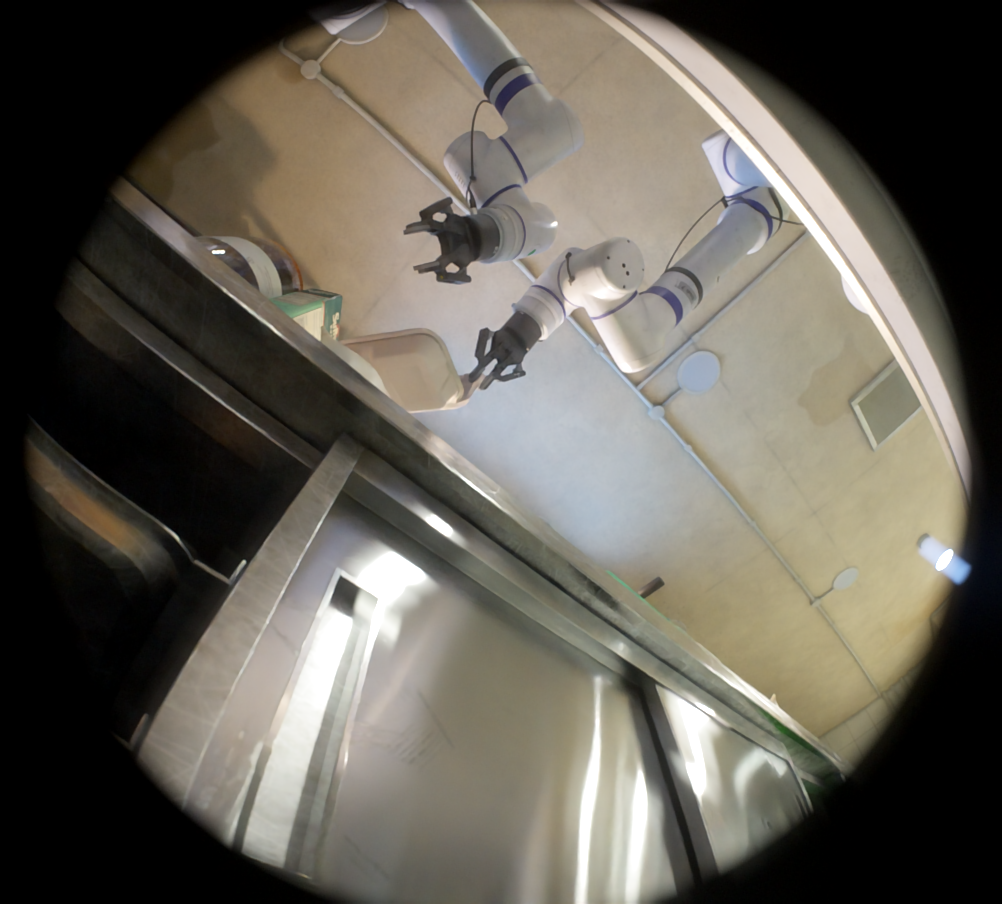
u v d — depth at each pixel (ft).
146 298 0.854
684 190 4.711
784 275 5.193
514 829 0.654
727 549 7.411
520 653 1.045
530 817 0.696
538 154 2.306
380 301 5.231
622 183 4.674
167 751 0.346
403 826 0.535
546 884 0.601
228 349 0.923
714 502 6.897
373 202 4.687
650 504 6.863
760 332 5.560
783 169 0.774
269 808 0.467
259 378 0.960
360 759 0.569
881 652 9.585
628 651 1.341
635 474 6.578
